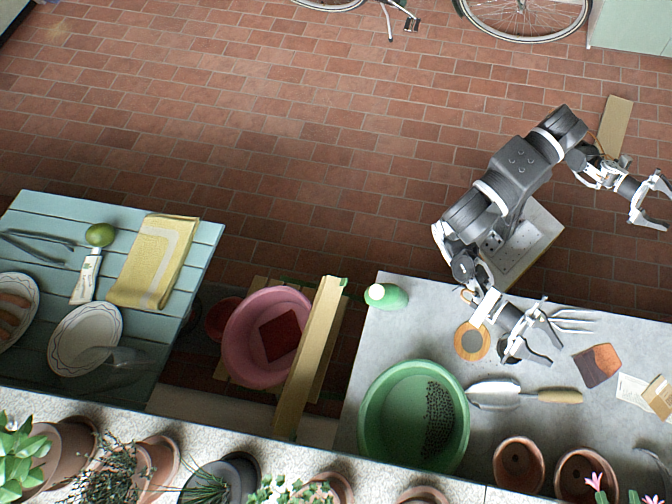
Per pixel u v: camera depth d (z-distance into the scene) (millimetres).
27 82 2553
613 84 2554
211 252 1438
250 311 1544
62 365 1281
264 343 1545
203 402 1690
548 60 2629
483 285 1083
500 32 2636
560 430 1156
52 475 889
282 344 1540
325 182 2289
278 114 2464
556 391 1178
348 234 2170
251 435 1011
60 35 2702
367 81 2561
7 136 2402
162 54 2643
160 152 2361
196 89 2534
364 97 2514
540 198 2252
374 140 2395
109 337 1318
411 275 2085
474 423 1162
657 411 1171
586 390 1196
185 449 1000
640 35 2444
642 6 2250
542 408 1177
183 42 2682
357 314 2009
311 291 1630
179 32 2716
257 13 2782
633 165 2333
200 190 2268
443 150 2369
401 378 1195
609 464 1023
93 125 2431
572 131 1085
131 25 2739
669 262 2112
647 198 2253
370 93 2526
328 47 2667
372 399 1117
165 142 2387
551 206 2234
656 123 2443
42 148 2370
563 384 1202
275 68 2600
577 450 1034
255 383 1412
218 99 2507
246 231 2175
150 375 1281
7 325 1334
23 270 1411
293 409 1212
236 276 2082
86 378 1278
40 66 2602
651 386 1196
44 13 2779
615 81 2564
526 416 1169
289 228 2182
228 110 2475
